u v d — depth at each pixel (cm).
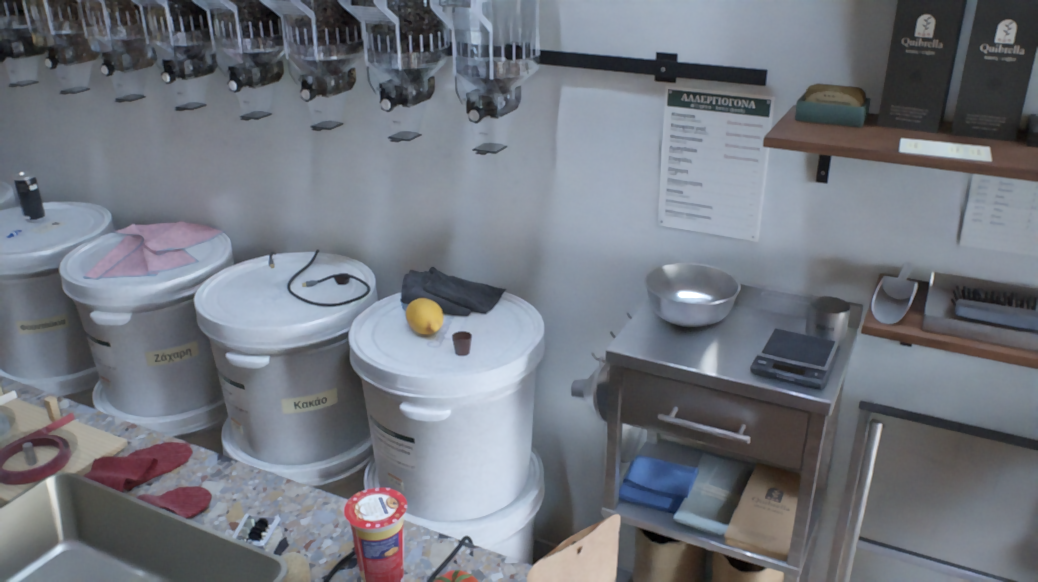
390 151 210.3
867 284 170.7
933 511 183.2
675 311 169.2
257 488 120.2
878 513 189.3
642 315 179.7
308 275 218.8
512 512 195.9
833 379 157.0
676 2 165.9
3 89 268.0
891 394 177.3
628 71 173.6
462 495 190.7
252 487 120.4
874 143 141.0
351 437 217.2
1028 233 153.8
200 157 240.5
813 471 158.3
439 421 180.7
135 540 91.2
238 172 236.2
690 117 173.2
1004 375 165.6
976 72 139.7
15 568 90.4
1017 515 175.2
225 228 247.2
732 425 162.1
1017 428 168.4
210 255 230.8
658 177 181.7
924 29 140.7
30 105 265.1
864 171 162.5
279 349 196.9
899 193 161.2
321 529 112.7
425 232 215.2
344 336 203.8
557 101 185.2
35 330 242.0
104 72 212.5
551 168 192.3
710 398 161.9
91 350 230.2
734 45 164.2
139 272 220.6
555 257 201.0
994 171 131.1
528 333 191.1
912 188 159.9
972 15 144.7
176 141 242.3
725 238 180.3
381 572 100.4
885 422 180.3
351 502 100.5
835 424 181.6
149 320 218.6
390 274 225.9
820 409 152.0
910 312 153.7
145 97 241.0
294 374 200.6
